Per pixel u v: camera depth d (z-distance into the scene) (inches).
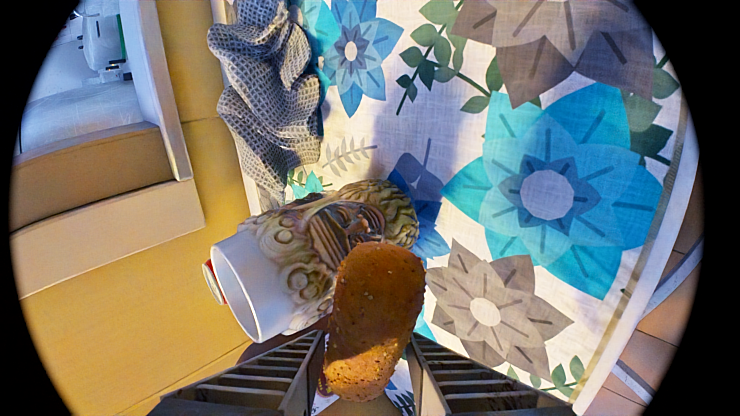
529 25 5.50
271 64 11.76
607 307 6.10
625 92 4.71
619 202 5.37
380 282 3.97
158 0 13.70
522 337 8.05
